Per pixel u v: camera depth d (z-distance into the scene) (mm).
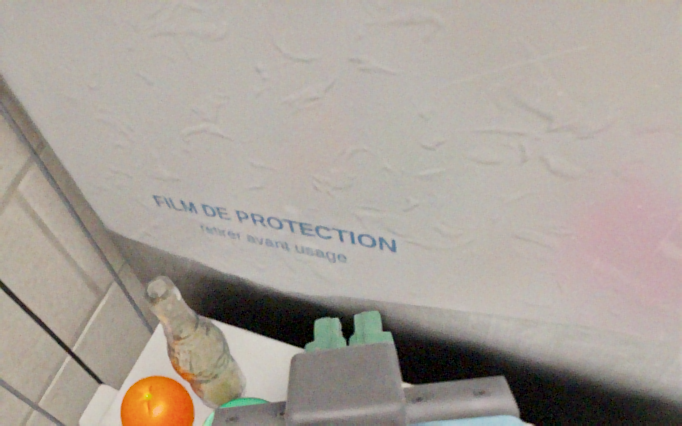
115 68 412
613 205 301
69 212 637
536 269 375
